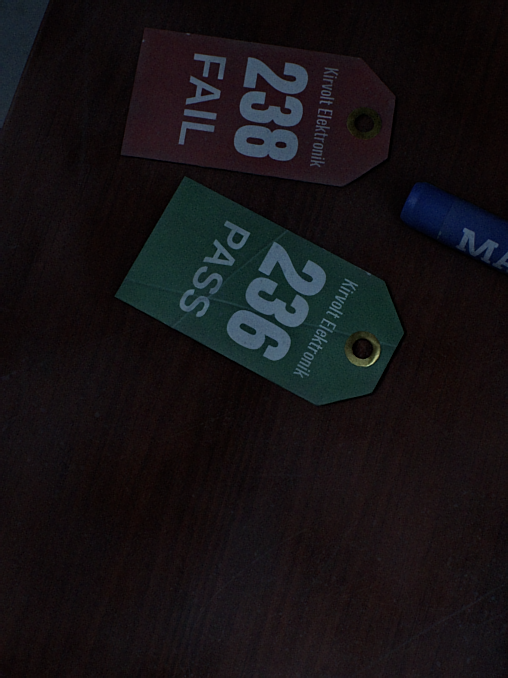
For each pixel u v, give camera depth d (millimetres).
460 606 488
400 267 513
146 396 504
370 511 495
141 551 493
